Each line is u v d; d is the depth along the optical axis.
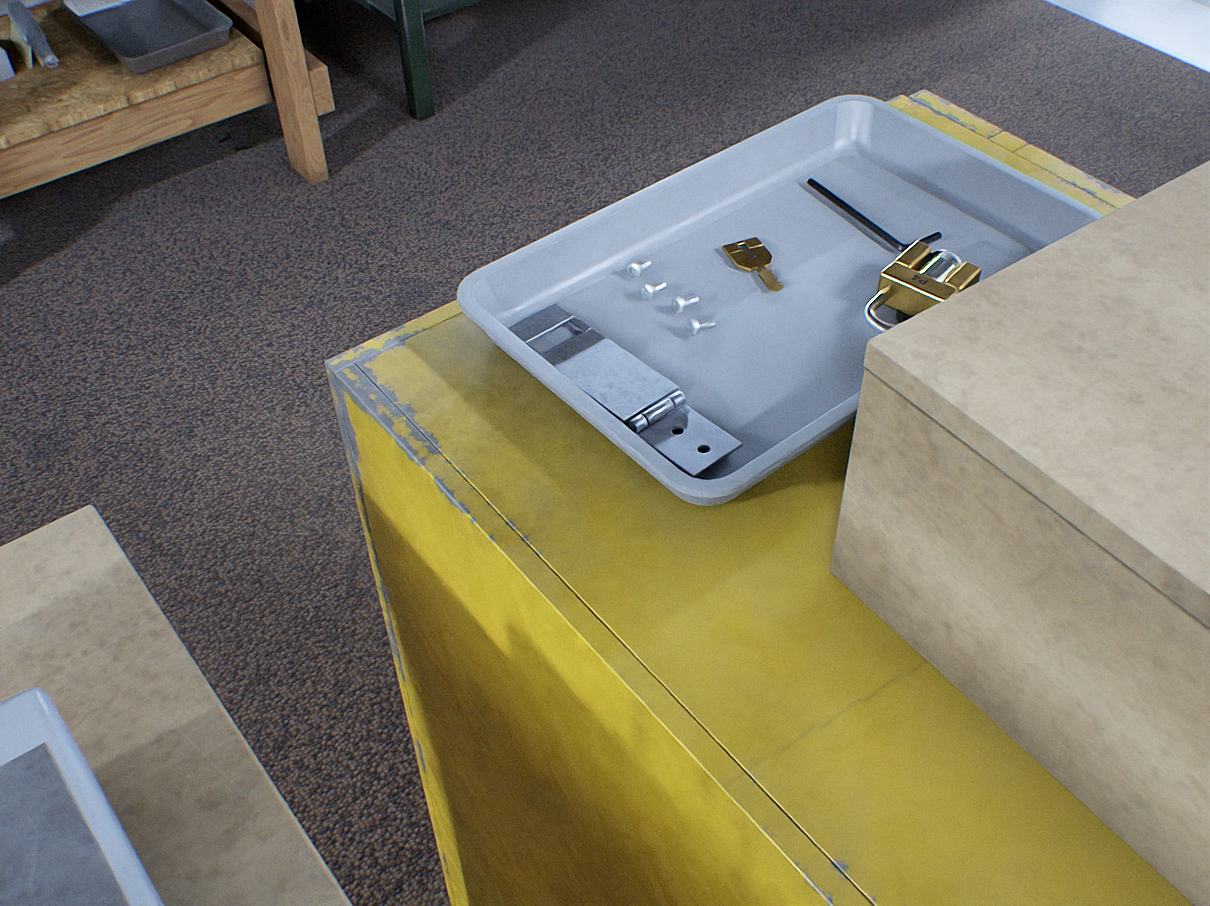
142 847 0.480
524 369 0.641
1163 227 0.498
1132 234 0.495
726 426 0.605
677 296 0.677
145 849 0.479
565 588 0.540
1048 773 0.473
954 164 0.732
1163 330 0.454
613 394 0.611
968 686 0.493
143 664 0.540
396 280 2.171
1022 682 0.463
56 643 0.549
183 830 0.485
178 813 0.490
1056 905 0.437
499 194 2.352
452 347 0.654
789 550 0.553
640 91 2.612
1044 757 0.471
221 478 1.842
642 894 0.615
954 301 0.467
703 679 0.506
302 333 2.074
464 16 2.864
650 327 0.659
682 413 0.607
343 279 2.176
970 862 0.449
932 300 0.642
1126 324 0.456
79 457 1.878
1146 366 0.440
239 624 1.652
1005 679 0.471
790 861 0.451
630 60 2.706
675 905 0.581
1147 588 0.389
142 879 0.407
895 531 0.489
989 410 0.426
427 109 2.536
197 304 2.133
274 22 2.162
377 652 1.617
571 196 2.343
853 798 0.467
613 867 0.635
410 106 2.539
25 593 0.569
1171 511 0.392
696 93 2.603
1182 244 0.490
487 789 0.782
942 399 0.431
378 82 2.658
